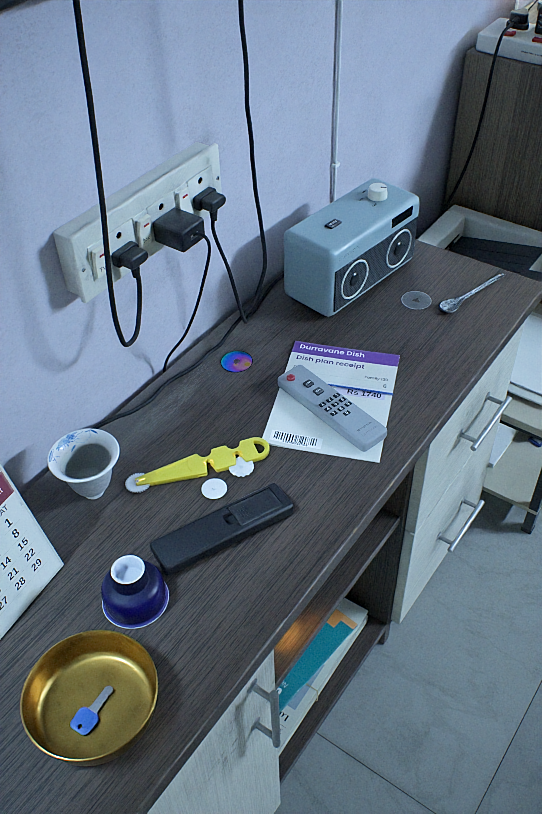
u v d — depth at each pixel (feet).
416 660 4.757
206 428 3.343
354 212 3.774
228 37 3.119
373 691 4.629
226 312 3.930
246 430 3.328
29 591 2.748
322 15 3.584
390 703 4.576
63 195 2.744
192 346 3.801
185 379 3.560
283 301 3.941
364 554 3.795
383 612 4.605
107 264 2.684
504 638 4.843
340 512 3.014
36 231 2.709
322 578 2.850
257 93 3.420
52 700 2.514
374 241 3.744
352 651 4.551
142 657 2.549
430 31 4.521
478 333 3.728
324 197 4.281
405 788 4.245
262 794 3.600
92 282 2.882
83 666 2.592
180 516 3.021
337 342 3.710
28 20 2.355
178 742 2.418
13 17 2.310
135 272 2.949
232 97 3.290
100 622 2.713
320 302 3.761
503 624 4.909
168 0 2.781
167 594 2.775
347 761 4.353
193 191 3.146
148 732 2.442
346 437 3.244
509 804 4.175
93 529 2.989
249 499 2.988
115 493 3.109
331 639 4.461
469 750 4.376
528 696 4.583
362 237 3.659
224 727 2.775
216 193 3.178
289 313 3.872
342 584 3.682
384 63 4.231
